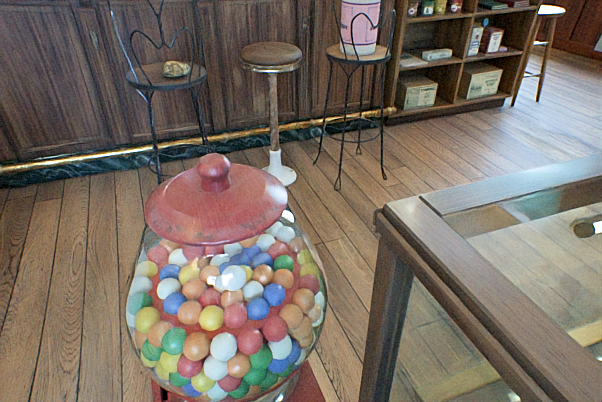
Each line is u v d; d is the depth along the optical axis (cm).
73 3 214.4
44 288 184.1
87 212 229.1
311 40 269.0
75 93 234.5
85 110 240.9
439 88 341.3
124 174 261.5
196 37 241.6
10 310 174.7
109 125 250.9
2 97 224.5
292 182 255.3
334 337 163.7
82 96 236.5
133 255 201.3
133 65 237.6
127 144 257.6
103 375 150.6
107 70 232.7
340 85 292.6
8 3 205.7
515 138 307.3
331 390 146.1
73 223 221.1
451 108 337.4
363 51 218.0
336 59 216.2
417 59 309.6
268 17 250.7
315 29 265.8
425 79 327.5
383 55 218.9
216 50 248.5
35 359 156.3
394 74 295.9
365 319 171.0
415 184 255.3
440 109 333.7
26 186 249.4
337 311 174.1
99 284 186.0
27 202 236.3
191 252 36.8
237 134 262.8
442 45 328.4
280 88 277.0
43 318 171.1
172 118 261.2
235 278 34.0
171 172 264.1
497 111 347.9
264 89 273.3
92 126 246.7
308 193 246.2
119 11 221.9
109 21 223.2
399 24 279.3
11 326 168.3
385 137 307.9
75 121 242.0
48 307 175.6
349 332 165.7
